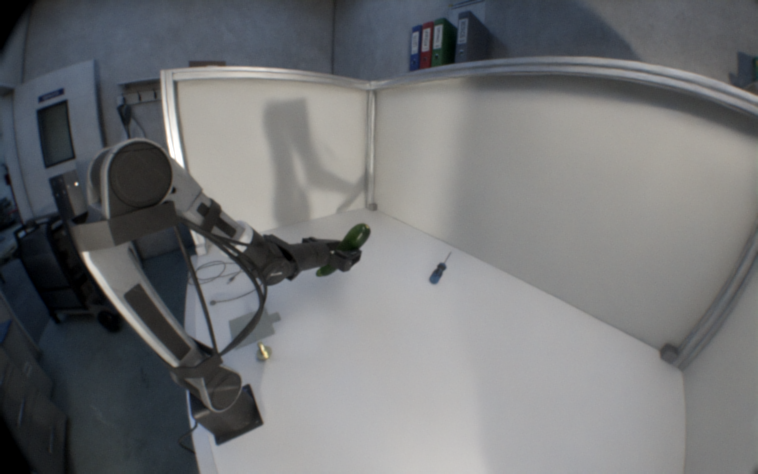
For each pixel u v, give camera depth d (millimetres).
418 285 649
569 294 572
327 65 2368
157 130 1443
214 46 1483
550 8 794
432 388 366
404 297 598
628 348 400
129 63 996
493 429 290
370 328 493
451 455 257
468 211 791
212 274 612
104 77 872
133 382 684
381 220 1103
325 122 925
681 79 215
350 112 984
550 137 515
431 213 935
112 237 101
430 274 703
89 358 646
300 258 378
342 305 555
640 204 382
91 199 110
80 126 800
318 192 1038
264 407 301
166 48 1181
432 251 842
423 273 707
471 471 232
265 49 1829
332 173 1050
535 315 539
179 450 515
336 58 2316
